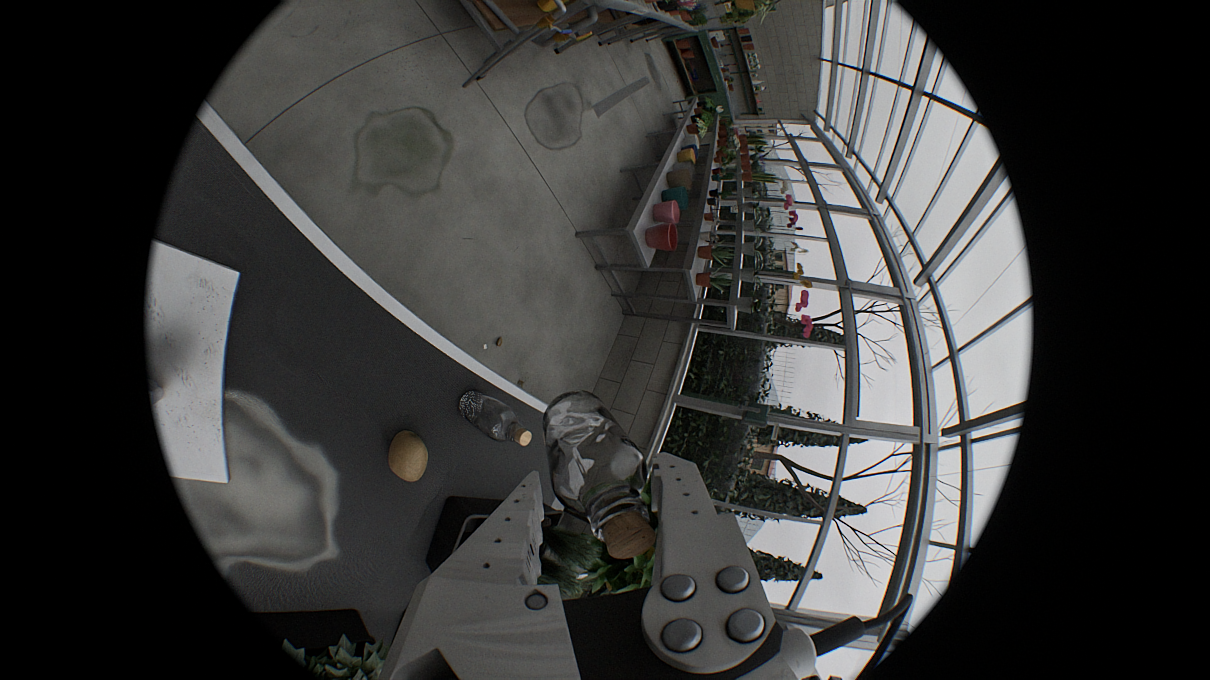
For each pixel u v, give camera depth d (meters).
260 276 0.088
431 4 0.434
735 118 3.681
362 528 0.153
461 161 0.916
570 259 1.610
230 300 0.064
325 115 0.380
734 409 1.474
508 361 1.312
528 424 0.369
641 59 2.106
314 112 0.340
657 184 1.585
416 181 0.780
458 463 0.271
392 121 0.606
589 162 1.626
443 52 0.625
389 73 0.496
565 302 1.624
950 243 0.500
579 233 1.592
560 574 0.269
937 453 0.464
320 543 0.105
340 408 0.157
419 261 0.870
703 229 1.683
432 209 0.869
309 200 0.450
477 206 1.039
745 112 3.615
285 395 0.110
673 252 2.449
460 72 0.740
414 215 0.812
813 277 1.620
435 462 0.244
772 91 2.870
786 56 2.069
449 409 0.261
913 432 0.650
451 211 0.942
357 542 0.142
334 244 0.145
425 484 0.231
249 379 0.081
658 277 2.356
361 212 0.631
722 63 2.887
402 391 0.214
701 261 1.670
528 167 1.225
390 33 0.395
